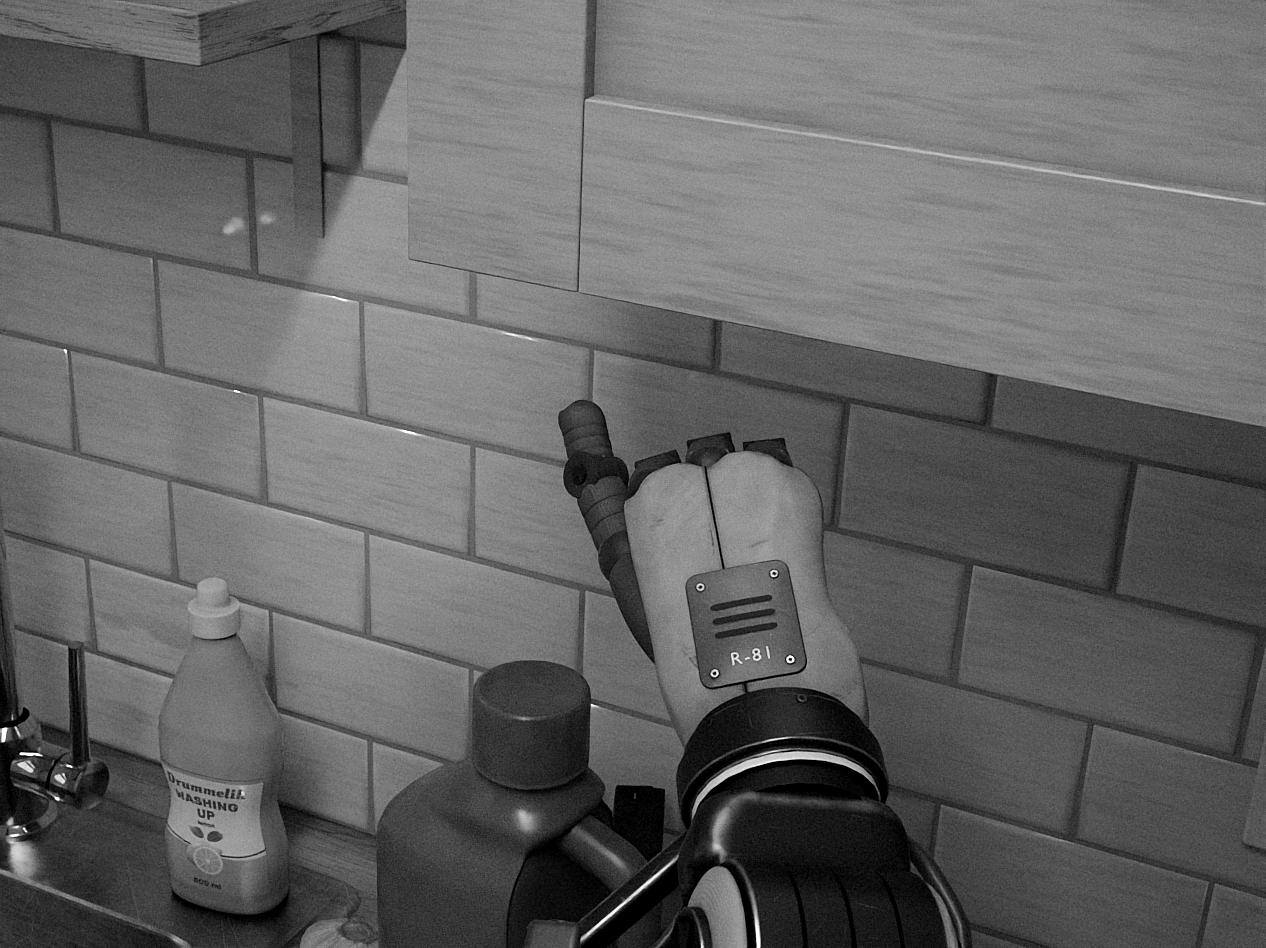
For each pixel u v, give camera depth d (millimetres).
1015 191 584
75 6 882
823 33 600
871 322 621
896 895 536
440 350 1104
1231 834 995
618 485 667
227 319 1167
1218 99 555
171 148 1138
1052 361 599
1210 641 961
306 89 1077
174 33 862
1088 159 578
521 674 922
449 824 928
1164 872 1022
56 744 1364
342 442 1162
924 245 603
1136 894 1033
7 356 1261
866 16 592
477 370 1098
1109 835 1027
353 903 1205
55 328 1233
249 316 1158
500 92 650
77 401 1248
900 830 574
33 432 1277
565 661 1149
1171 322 577
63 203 1190
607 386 1063
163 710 1152
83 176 1175
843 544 1034
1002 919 1077
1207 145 561
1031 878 1059
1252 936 1011
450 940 936
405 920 954
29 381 1261
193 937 1169
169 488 1243
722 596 612
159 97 1127
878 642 1047
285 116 1092
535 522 1120
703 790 579
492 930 915
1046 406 953
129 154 1154
